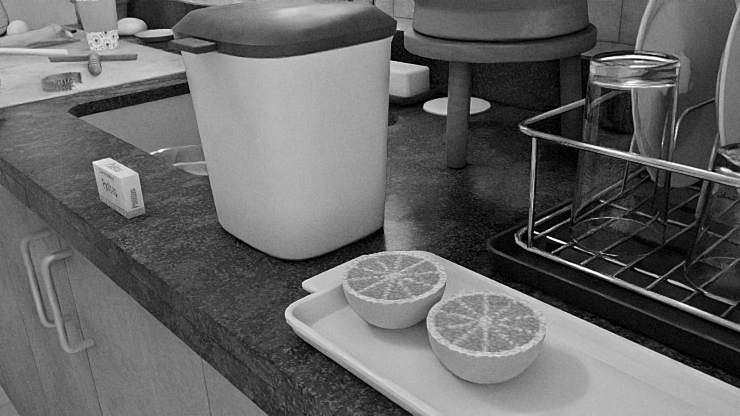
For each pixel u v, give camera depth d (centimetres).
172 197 71.4
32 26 199.7
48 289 82.3
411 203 67.3
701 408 38.3
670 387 39.8
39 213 79.8
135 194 66.4
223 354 50.0
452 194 68.9
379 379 39.6
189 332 54.0
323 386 42.1
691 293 44.8
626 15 82.6
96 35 149.0
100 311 81.1
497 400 39.6
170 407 71.3
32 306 111.9
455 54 69.7
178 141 122.3
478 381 39.9
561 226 55.2
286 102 50.6
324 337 43.7
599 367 42.0
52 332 105.8
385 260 49.0
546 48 68.2
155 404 75.1
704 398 38.5
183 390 66.6
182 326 54.8
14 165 83.0
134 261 59.1
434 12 71.4
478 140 84.1
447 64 104.1
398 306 43.8
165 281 55.0
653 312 47.3
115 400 88.2
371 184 58.5
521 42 68.5
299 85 50.4
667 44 58.3
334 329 47.0
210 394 61.2
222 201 60.7
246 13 53.1
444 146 82.6
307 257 56.9
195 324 52.5
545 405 39.1
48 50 144.5
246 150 54.1
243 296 52.4
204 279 55.1
